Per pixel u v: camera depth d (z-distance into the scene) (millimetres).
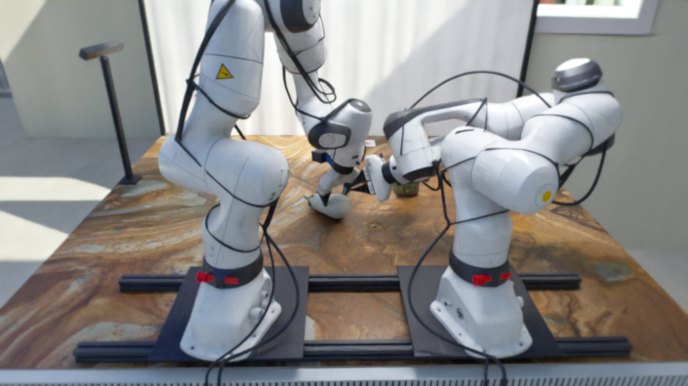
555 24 2063
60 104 3964
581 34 2103
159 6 1807
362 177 1342
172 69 1917
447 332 944
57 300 1064
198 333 880
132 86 3900
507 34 1898
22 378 871
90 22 3665
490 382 898
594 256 1256
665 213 2535
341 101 2008
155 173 1687
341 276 1116
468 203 898
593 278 1169
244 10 775
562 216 1450
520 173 766
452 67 1948
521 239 1328
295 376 888
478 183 842
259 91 828
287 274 1108
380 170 1296
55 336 964
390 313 1045
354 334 985
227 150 801
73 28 3684
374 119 2049
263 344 881
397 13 1850
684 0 2039
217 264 892
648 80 2200
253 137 2033
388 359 920
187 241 1292
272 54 1905
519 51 1926
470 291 917
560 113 874
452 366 917
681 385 924
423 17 1855
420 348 904
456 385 903
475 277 891
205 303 889
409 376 892
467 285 924
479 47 1915
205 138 815
